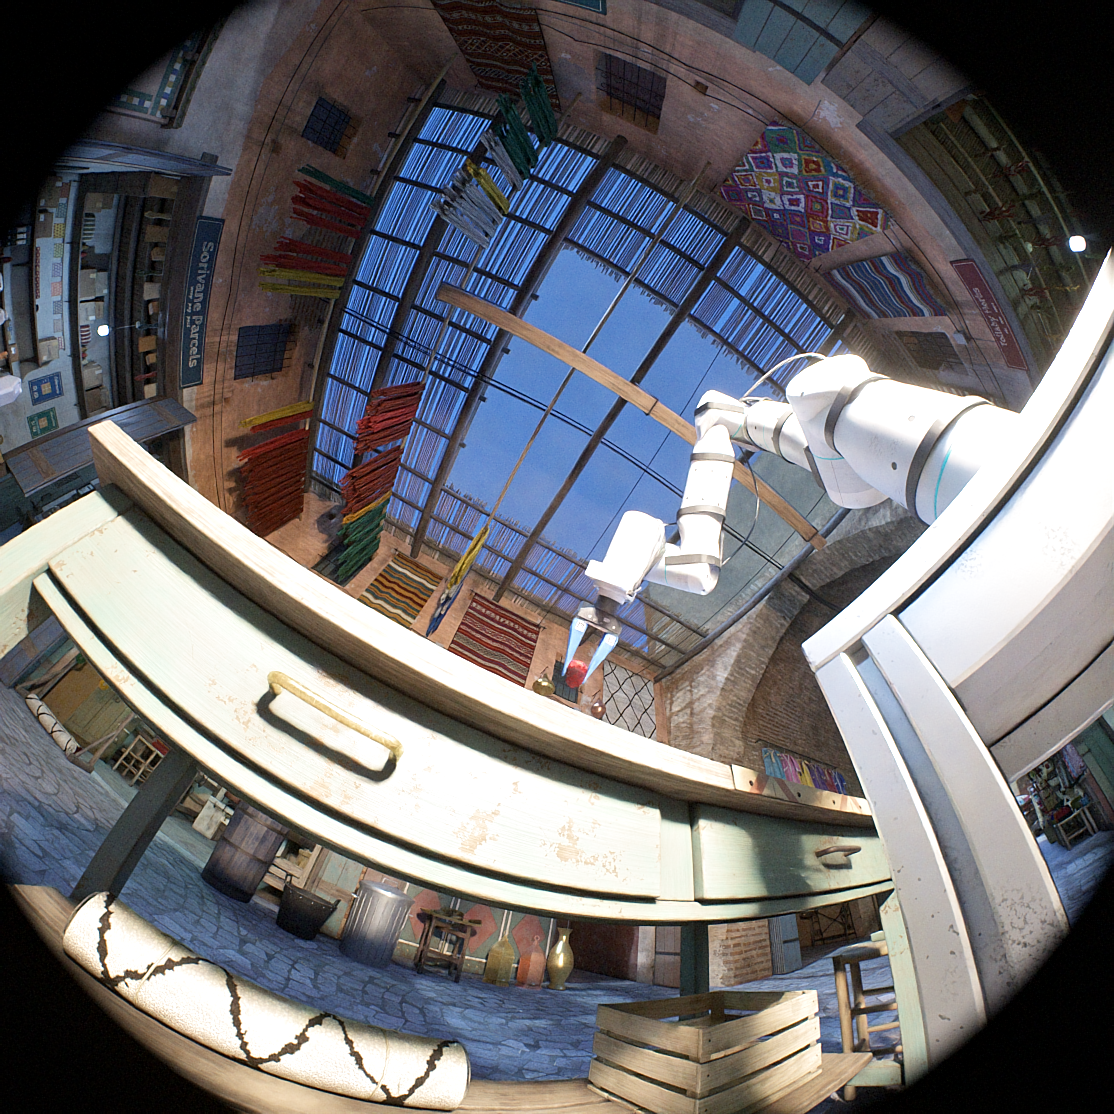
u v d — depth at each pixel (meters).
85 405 1.670
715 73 0.729
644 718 4.448
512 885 0.219
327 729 0.234
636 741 0.334
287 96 0.834
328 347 3.076
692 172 1.807
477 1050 0.503
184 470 2.318
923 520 0.218
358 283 2.785
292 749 0.207
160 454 2.450
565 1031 0.770
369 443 2.532
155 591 0.206
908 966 0.210
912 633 0.083
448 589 3.210
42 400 1.185
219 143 0.774
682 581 0.714
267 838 1.412
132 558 0.204
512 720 0.295
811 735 5.045
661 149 1.688
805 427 0.378
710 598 5.314
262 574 0.250
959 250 0.752
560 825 0.271
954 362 1.555
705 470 0.710
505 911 2.121
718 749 3.657
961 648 0.064
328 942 1.187
